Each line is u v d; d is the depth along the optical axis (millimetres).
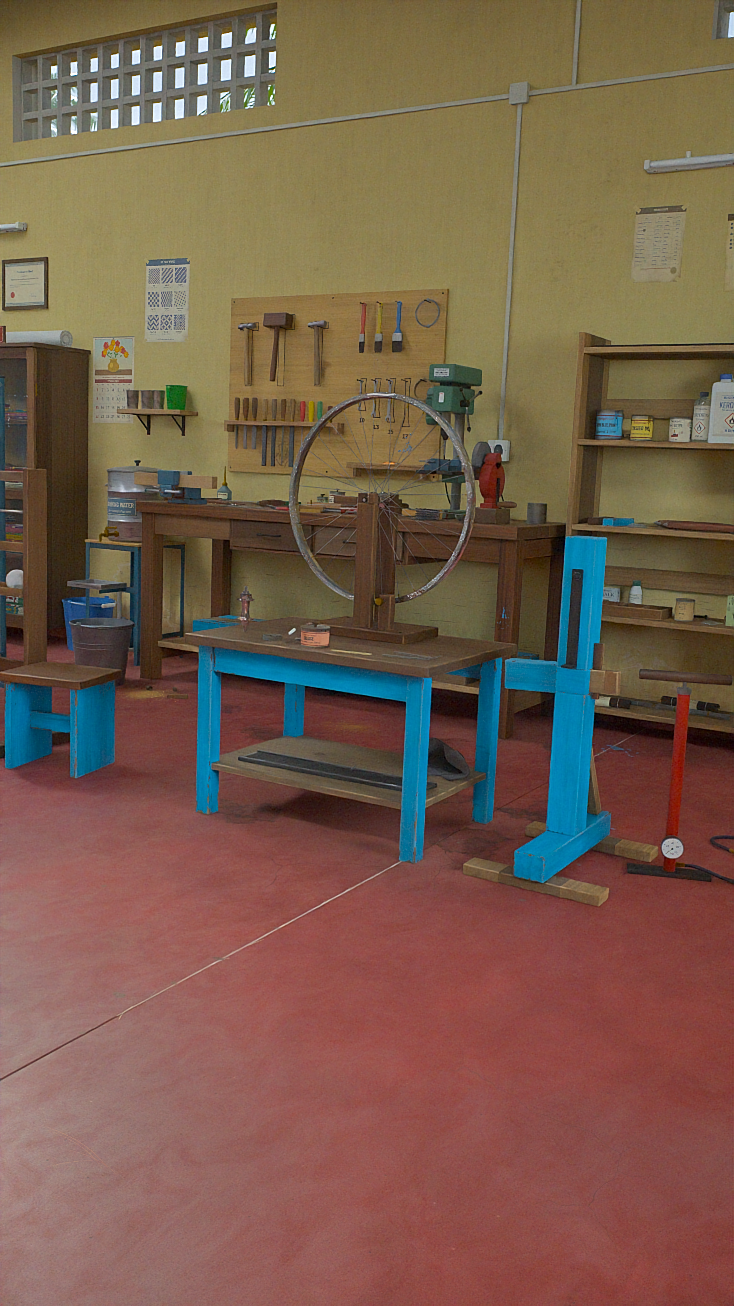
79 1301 1476
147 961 2475
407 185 5294
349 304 5496
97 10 6101
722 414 4482
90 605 6211
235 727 4668
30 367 6085
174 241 6011
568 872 3138
